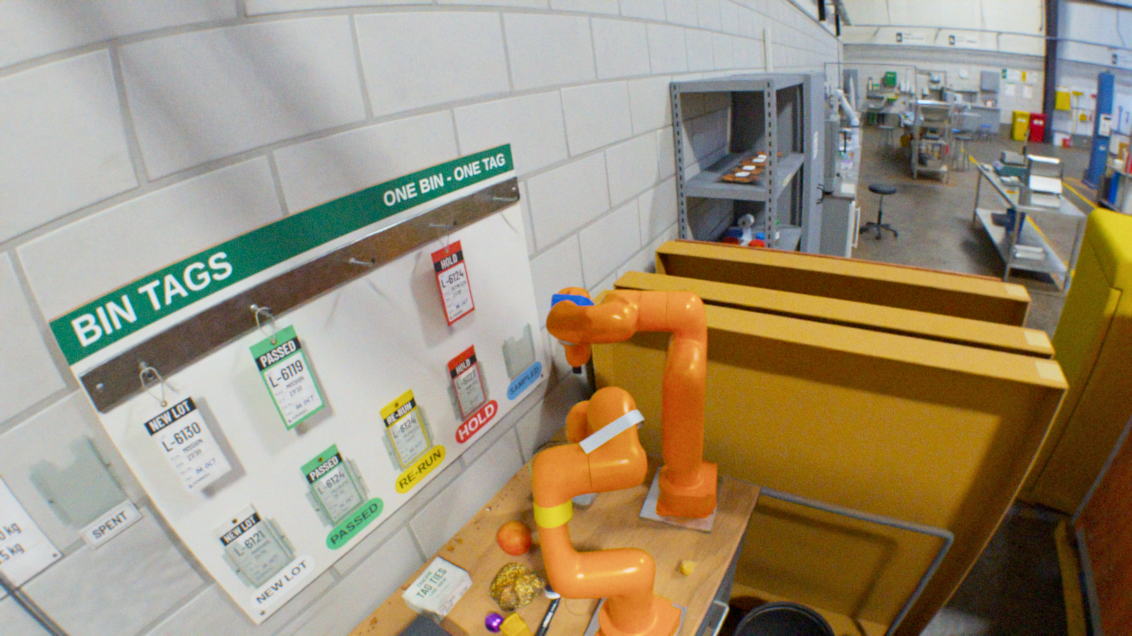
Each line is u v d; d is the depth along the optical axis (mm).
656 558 991
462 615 905
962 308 1236
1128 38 7137
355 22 748
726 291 1347
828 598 1440
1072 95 9018
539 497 684
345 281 810
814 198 2841
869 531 1242
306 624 795
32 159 385
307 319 756
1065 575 1076
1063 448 1415
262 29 616
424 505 1058
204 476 584
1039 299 3113
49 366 431
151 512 554
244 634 676
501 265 1150
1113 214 1437
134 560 522
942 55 11146
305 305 750
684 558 978
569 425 861
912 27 10999
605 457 683
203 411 615
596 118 1433
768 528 1475
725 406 1383
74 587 433
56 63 384
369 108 811
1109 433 1248
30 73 358
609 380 1571
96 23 413
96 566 468
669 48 1816
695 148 2172
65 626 407
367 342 865
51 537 416
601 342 907
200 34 539
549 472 682
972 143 9885
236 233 649
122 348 507
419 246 939
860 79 13004
